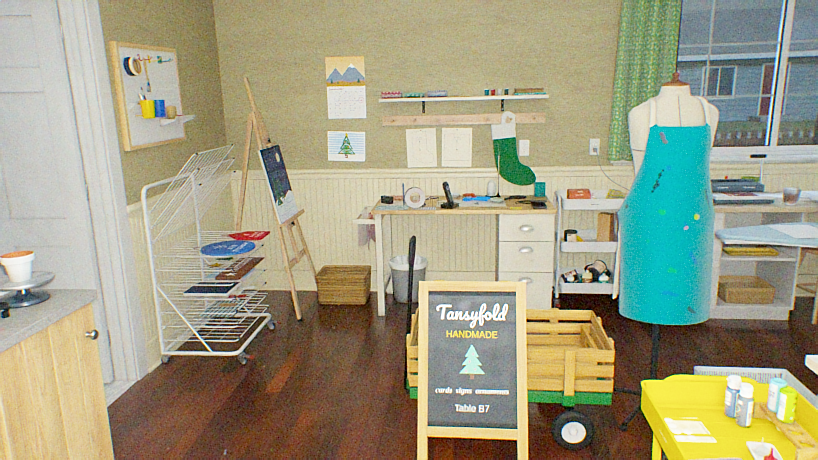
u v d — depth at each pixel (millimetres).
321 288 4356
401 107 4342
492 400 2490
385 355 3540
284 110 4431
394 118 4346
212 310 3649
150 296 3454
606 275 4233
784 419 1403
